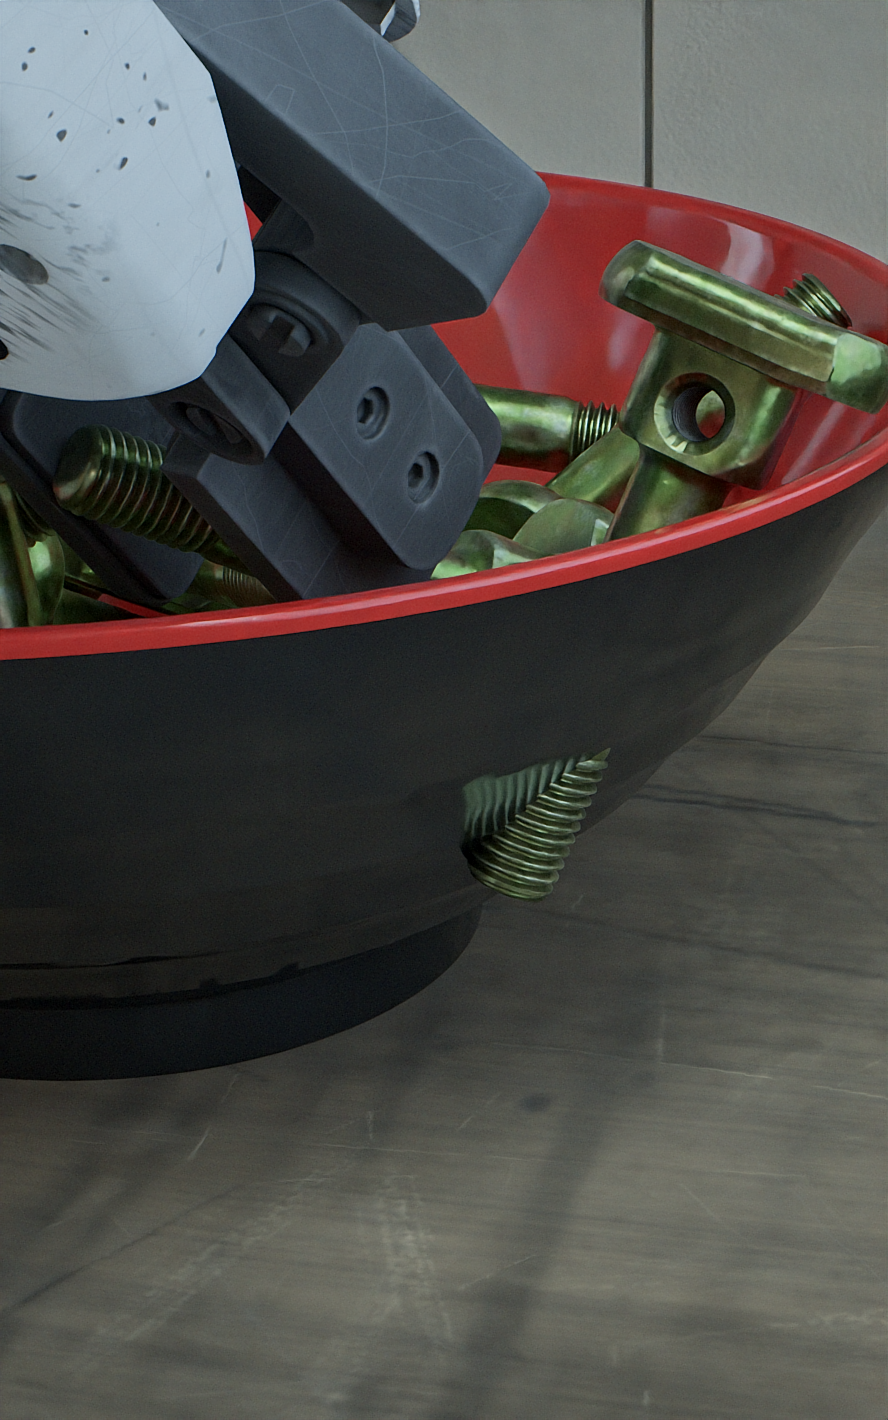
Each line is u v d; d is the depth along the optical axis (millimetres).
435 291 285
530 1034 403
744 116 609
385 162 273
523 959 421
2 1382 335
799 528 348
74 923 348
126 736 317
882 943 427
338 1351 341
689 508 350
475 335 474
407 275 284
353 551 349
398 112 273
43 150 249
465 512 351
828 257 435
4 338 276
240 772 327
